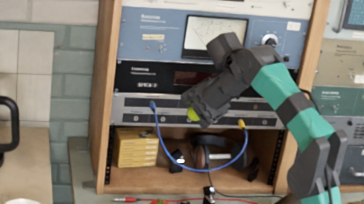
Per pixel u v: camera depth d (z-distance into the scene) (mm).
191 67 1604
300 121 1205
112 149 1664
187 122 1671
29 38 1787
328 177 1200
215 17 1556
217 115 1385
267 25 1596
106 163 1678
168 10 1526
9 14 1753
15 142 1643
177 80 1616
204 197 1701
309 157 1176
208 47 1360
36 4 1756
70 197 2056
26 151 1779
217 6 1547
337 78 1708
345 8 1581
